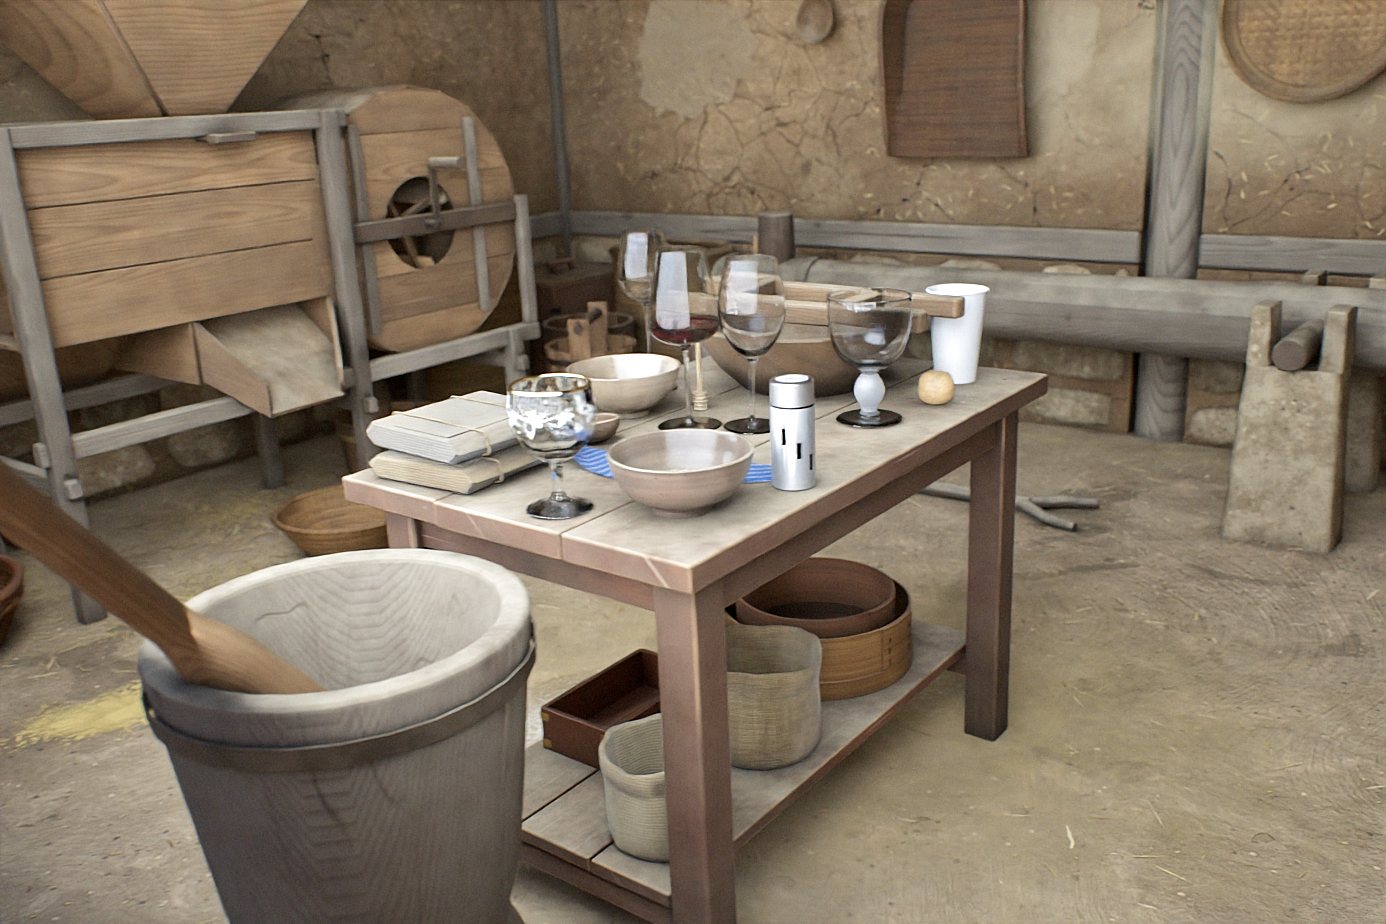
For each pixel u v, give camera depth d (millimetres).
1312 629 2328
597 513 1344
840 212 3986
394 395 4173
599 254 4627
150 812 1900
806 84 3940
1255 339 2658
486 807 1174
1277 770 1876
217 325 2930
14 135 2348
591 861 1482
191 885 1719
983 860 1695
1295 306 2786
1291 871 1643
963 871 1674
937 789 1867
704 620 1272
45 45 2656
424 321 3266
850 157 3912
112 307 2590
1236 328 2856
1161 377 3463
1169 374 3453
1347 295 2741
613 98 4432
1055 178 3529
